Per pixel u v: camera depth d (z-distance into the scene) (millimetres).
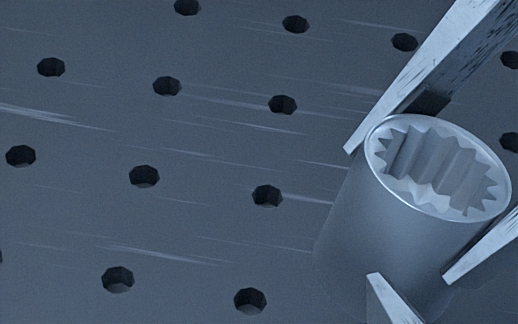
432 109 374
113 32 540
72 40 534
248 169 497
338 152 508
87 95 514
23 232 466
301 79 533
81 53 529
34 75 518
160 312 449
